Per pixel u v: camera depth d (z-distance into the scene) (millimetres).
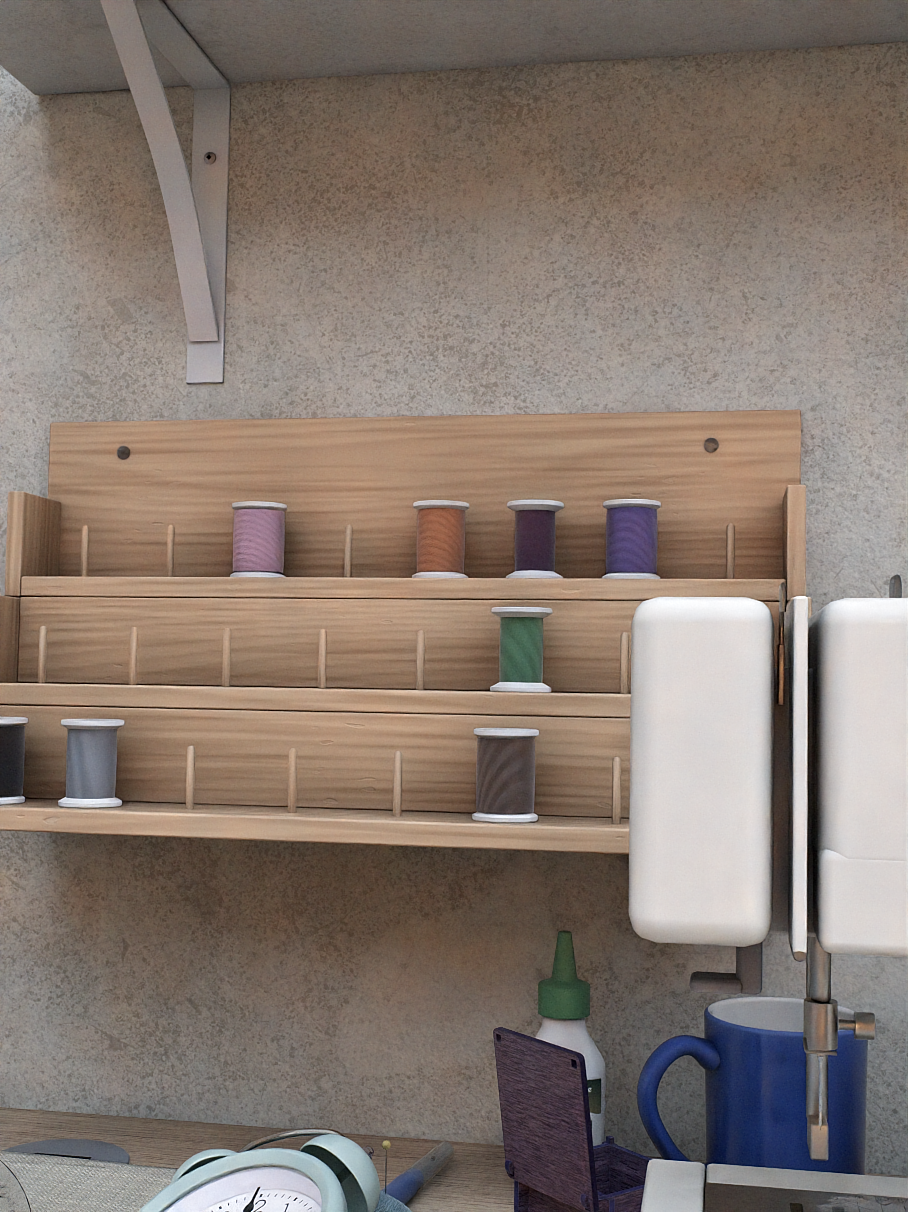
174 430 878
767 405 824
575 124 854
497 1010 832
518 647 743
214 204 889
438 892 842
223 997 862
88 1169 735
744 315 829
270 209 886
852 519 812
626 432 828
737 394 828
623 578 781
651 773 410
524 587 783
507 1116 642
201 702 760
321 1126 846
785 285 826
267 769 751
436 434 848
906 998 792
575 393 845
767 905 404
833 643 404
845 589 810
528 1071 626
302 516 860
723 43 825
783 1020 751
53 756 773
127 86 900
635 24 803
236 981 861
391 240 870
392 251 870
